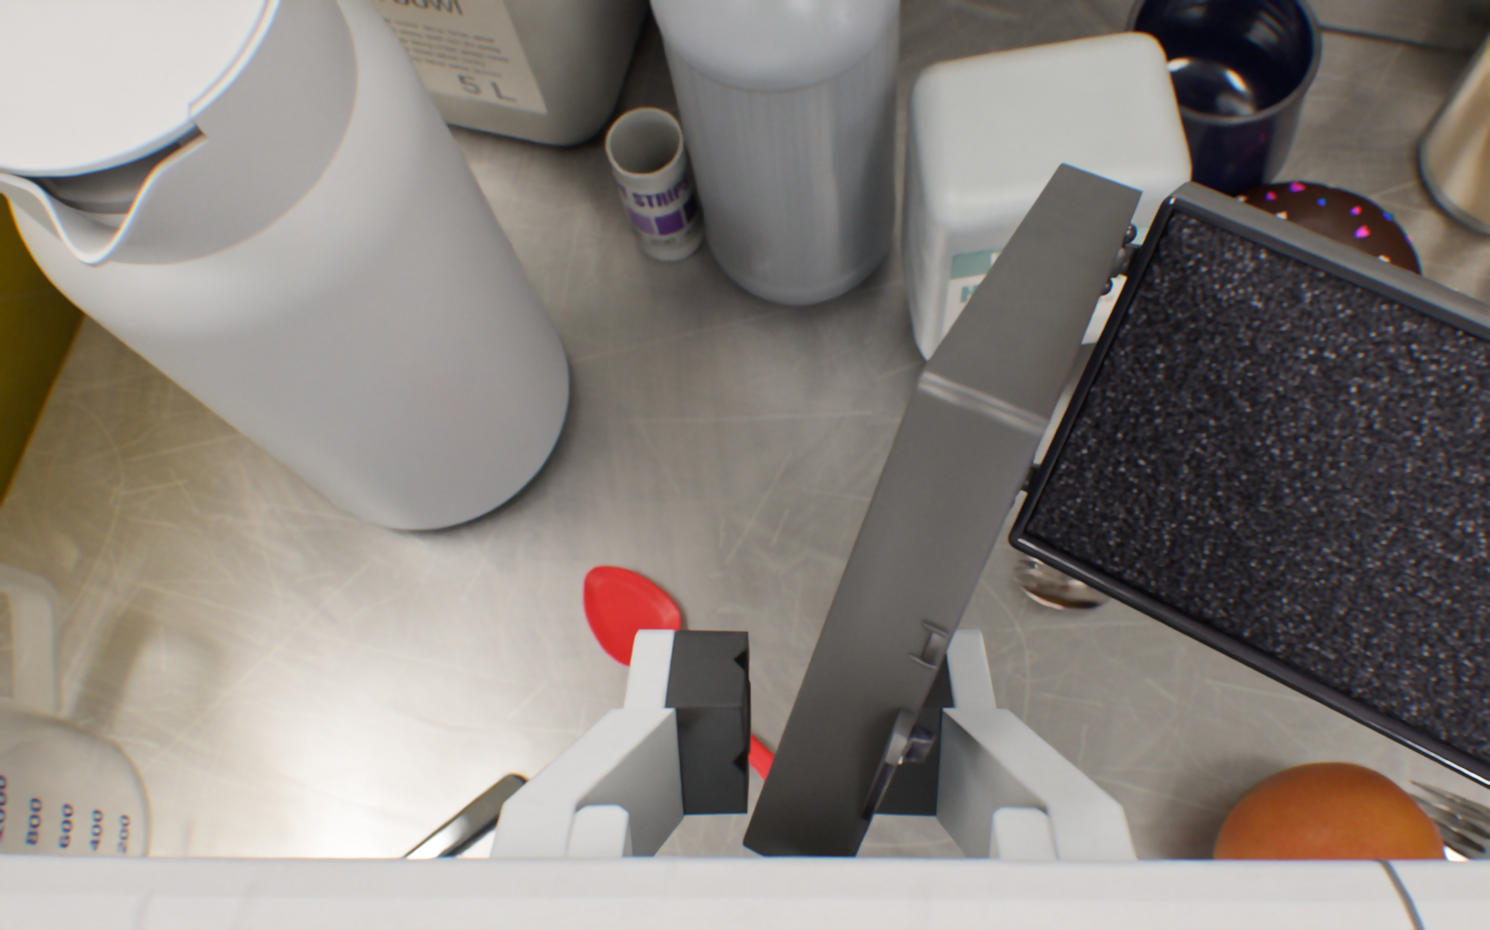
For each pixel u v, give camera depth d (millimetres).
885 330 602
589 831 140
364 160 379
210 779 565
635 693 161
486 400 504
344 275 388
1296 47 561
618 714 158
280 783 562
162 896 124
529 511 590
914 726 138
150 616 589
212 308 376
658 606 566
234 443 611
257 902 124
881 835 536
